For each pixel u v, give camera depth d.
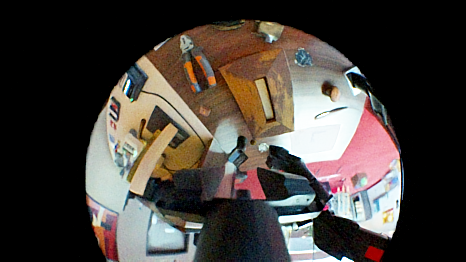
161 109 0.181
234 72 0.115
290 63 0.088
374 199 1.725
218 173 0.111
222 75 0.132
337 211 1.224
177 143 0.327
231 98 0.190
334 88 0.087
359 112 0.103
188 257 1.484
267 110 0.207
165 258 1.006
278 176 0.082
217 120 0.253
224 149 0.380
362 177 1.045
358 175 1.119
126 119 0.147
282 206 0.068
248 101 0.177
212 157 0.309
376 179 1.448
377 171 1.058
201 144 0.353
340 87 0.082
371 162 0.931
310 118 0.207
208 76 0.118
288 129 0.238
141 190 0.149
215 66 0.109
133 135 0.215
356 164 1.204
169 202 0.066
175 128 0.252
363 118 0.397
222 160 0.370
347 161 1.221
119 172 0.597
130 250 0.467
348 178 1.817
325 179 2.041
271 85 0.134
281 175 0.077
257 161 0.444
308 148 0.322
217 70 0.119
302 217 0.070
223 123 0.264
